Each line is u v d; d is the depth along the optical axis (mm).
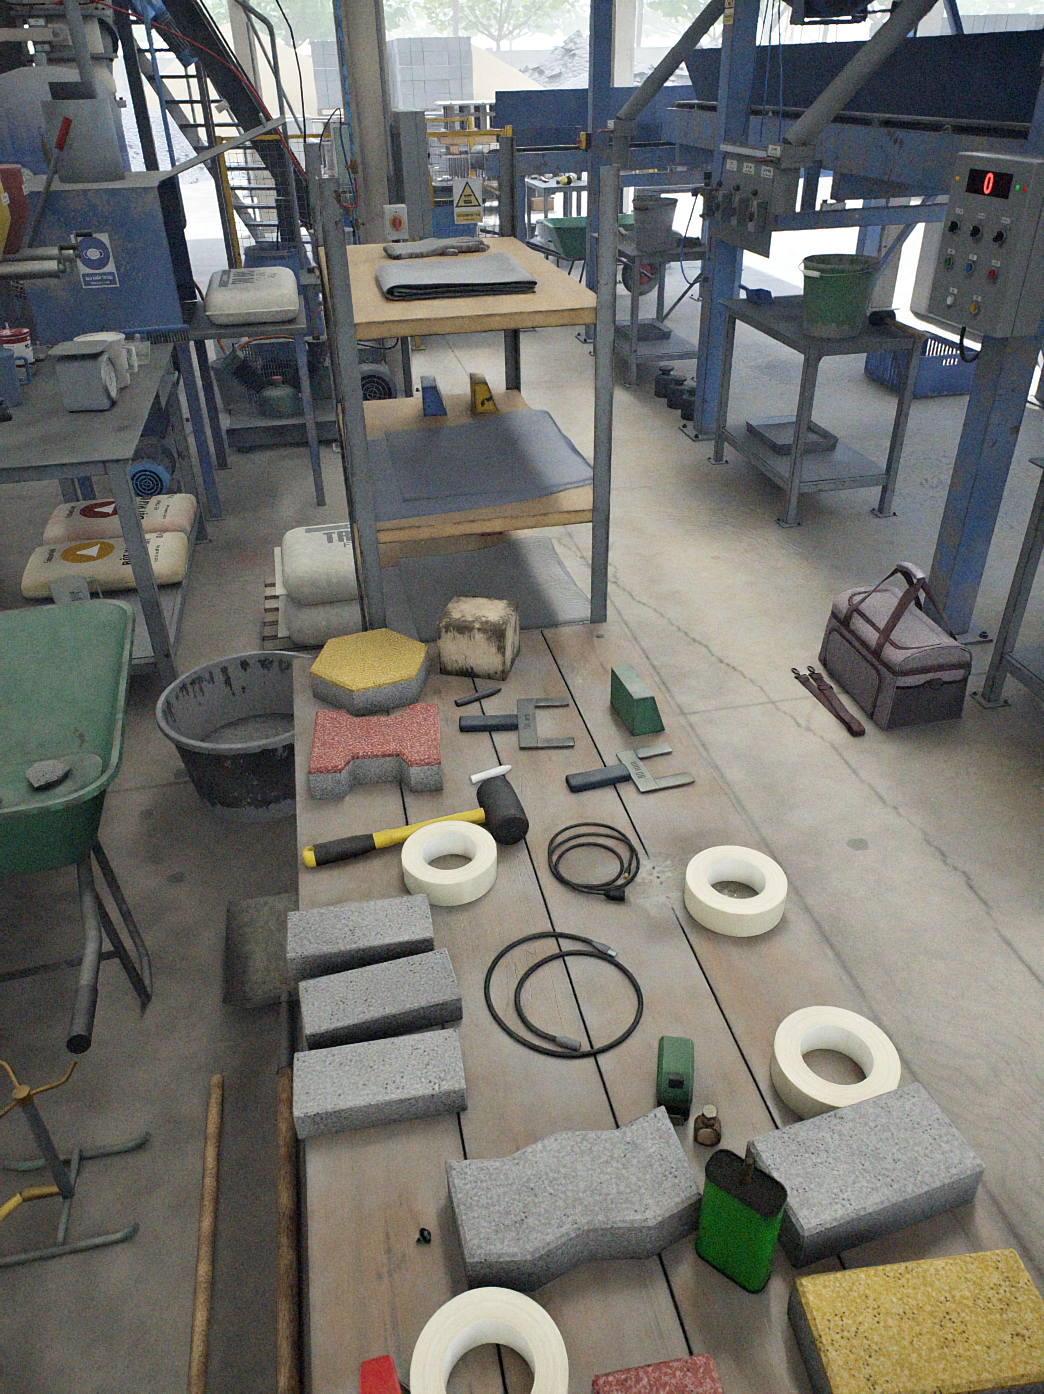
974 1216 957
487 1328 857
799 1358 856
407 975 1172
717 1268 917
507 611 1799
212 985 2249
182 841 2674
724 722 3098
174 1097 2006
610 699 1729
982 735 3009
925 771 2864
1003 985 2201
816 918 2384
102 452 2796
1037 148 2746
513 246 2371
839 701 3169
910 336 4032
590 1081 1091
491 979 1216
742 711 3148
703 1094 1074
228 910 2337
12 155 4722
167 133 4674
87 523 3839
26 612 2475
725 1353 860
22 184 3469
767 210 4323
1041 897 2428
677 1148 957
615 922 1292
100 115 3961
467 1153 1022
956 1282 849
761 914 1248
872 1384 785
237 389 5928
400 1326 884
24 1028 2161
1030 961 2258
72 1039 1434
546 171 7220
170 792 2858
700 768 1569
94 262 3964
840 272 3869
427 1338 838
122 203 3879
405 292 1838
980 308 2859
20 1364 1600
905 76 4423
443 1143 1032
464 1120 1054
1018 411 3090
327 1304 901
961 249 2909
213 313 4190
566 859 1396
